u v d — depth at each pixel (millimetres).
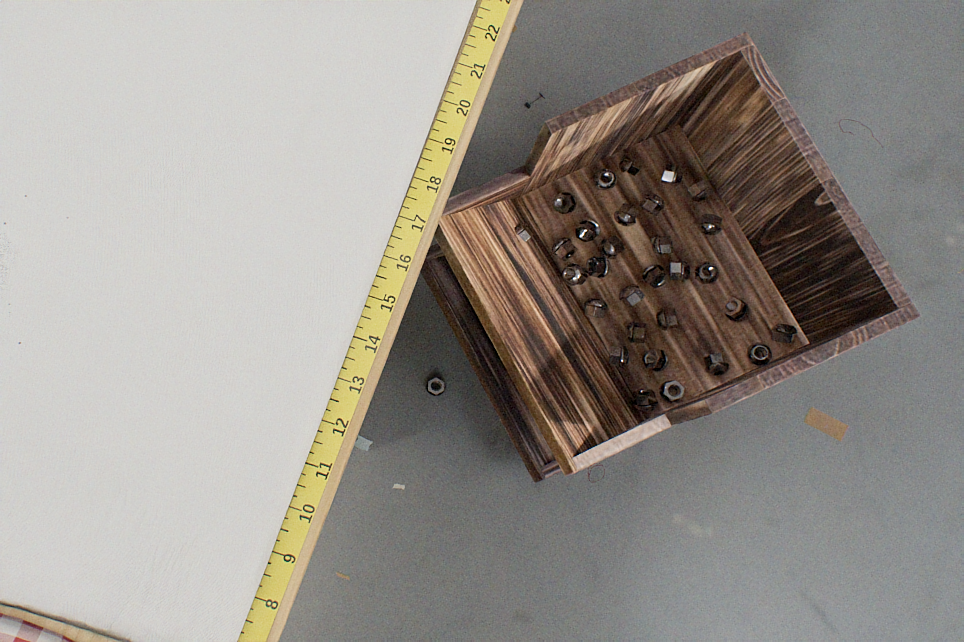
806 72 1754
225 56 796
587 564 1613
